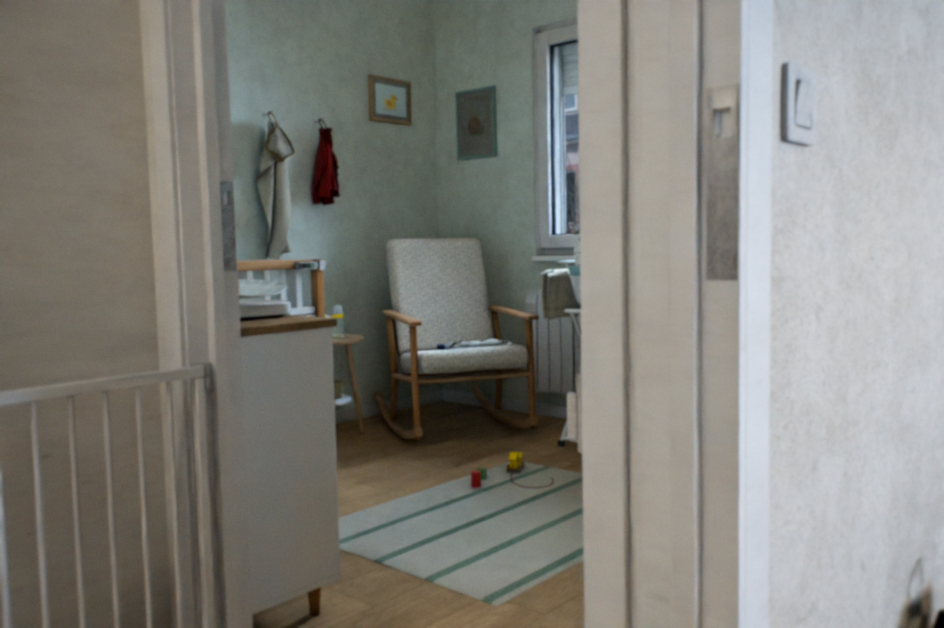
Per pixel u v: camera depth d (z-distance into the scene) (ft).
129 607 5.630
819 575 3.361
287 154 13.412
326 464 6.940
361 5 15.013
